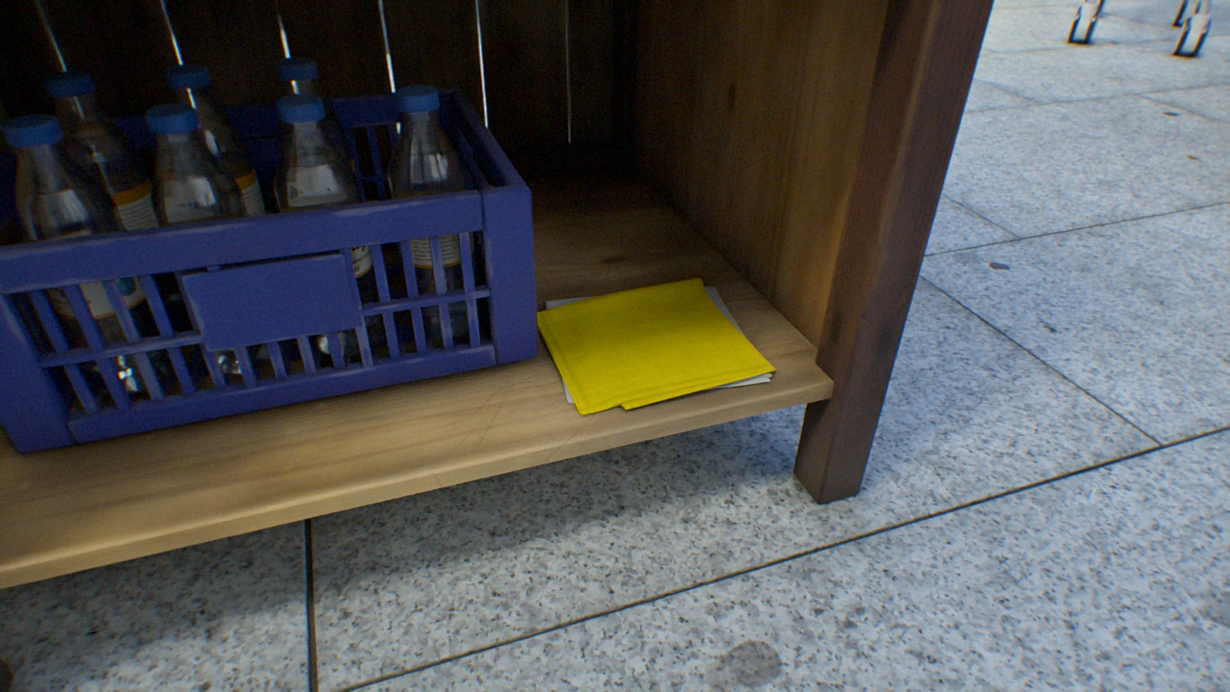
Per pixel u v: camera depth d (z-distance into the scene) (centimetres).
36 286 50.3
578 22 100.3
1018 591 66.2
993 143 163.6
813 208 68.3
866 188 58.1
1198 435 84.3
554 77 103.2
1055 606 64.9
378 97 78.2
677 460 79.3
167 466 57.1
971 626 63.2
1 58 77.7
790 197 71.5
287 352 67.2
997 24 268.2
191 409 58.9
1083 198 139.3
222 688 57.5
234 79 90.2
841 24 60.0
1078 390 90.5
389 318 61.3
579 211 96.5
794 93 67.8
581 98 106.0
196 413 59.2
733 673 59.3
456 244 64.5
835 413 68.0
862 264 60.3
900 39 51.8
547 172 105.5
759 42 71.7
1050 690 58.5
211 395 59.1
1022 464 79.6
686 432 83.0
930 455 80.5
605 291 79.9
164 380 63.5
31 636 60.9
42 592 64.4
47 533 51.5
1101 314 105.2
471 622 62.7
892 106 53.8
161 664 59.1
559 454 60.4
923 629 62.8
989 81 205.1
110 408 57.6
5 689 56.3
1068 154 158.6
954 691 58.3
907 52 51.4
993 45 240.8
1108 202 137.9
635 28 98.3
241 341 57.3
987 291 110.0
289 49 90.5
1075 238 125.2
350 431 60.7
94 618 62.4
